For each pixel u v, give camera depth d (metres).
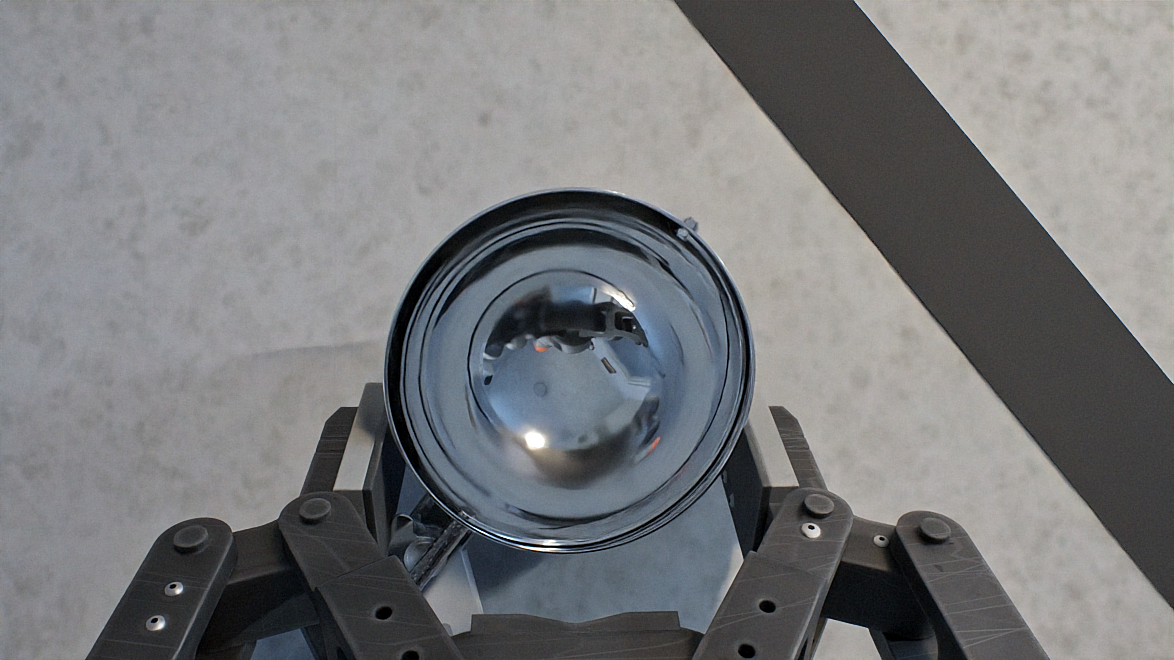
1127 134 0.202
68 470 0.204
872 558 0.148
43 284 0.206
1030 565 0.198
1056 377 0.200
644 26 0.206
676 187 0.204
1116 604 0.198
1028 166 0.202
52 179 0.208
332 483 0.160
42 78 0.209
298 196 0.206
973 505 0.199
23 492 0.204
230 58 0.208
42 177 0.208
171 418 0.204
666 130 0.205
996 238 0.202
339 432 0.173
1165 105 0.202
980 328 0.201
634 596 0.200
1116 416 0.199
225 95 0.208
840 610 0.153
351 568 0.135
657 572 0.200
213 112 0.207
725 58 0.205
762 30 0.205
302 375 0.204
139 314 0.206
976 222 0.202
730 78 0.205
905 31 0.205
